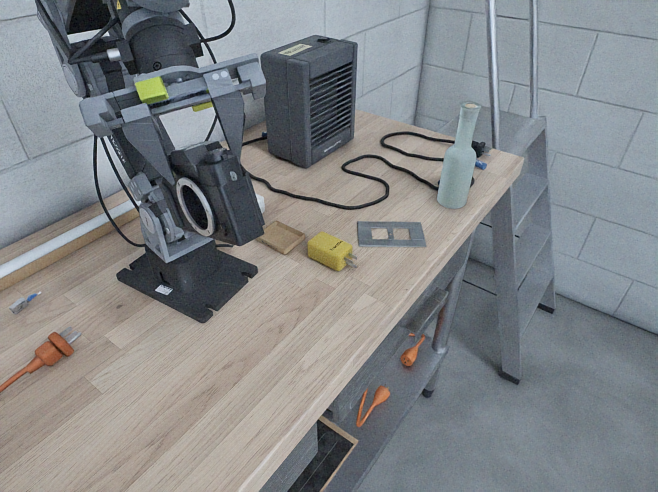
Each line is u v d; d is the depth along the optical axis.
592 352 1.717
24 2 0.672
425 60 1.778
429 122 1.904
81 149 0.824
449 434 1.464
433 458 1.403
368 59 1.473
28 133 0.743
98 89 0.568
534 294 1.679
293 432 0.524
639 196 1.568
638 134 1.477
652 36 1.331
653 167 1.499
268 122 0.964
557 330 1.799
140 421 0.526
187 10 0.889
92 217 0.836
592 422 1.497
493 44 1.127
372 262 0.742
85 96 0.601
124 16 0.413
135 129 0.395
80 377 0.571
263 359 0.593
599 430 1.476
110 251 0.761
